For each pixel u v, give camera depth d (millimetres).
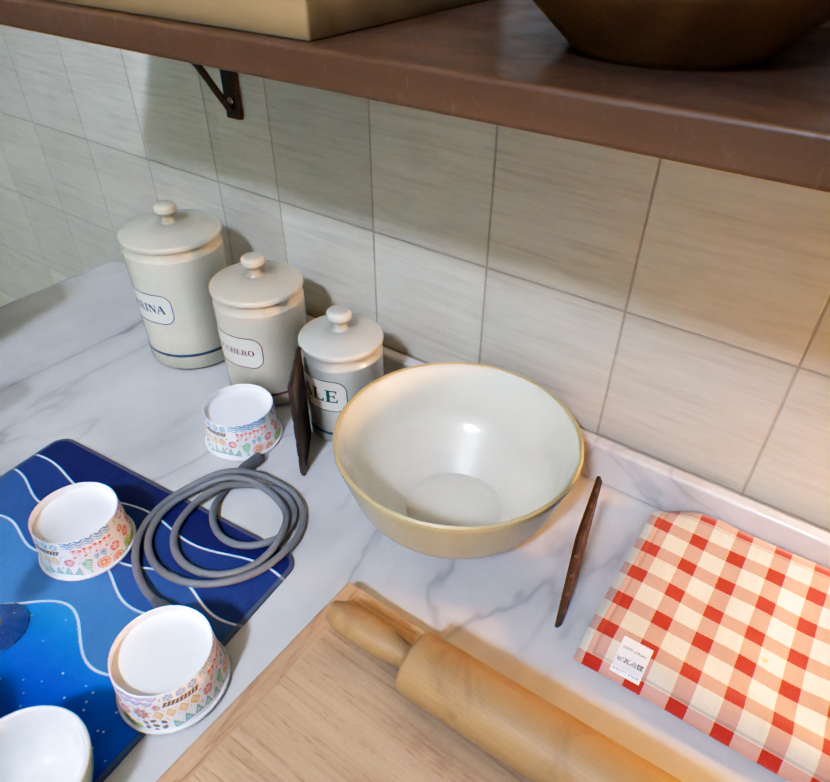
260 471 721
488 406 707
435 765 464
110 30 468
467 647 557
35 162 1144
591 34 328
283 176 794
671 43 309
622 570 591
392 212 721
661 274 575
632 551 607
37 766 473
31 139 1111
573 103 302
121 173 1001
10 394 827
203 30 417
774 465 604
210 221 813
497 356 737
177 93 832
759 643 541
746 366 572
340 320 685
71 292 1028
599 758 420
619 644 532
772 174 269
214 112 809
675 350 604
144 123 904
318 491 698
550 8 333
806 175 262
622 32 313
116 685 480
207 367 872
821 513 600
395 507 658
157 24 438
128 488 697
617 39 320
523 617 580
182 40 431
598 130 301
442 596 596
